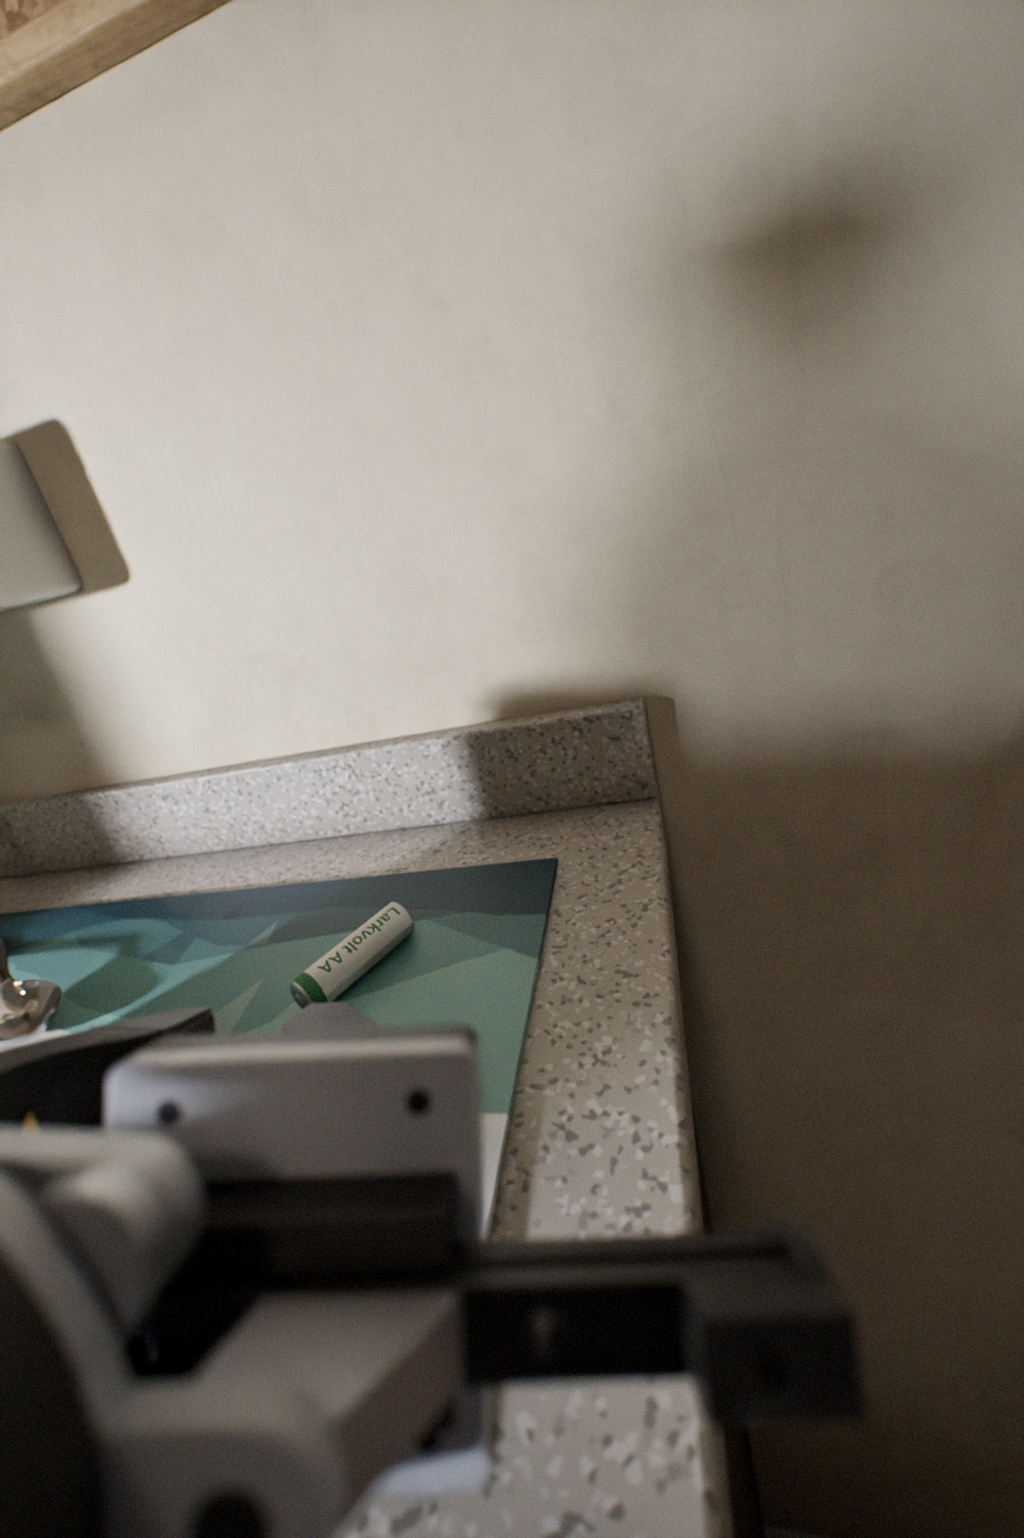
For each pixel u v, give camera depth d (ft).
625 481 0.877
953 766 0.949
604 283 0.790
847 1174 1.339
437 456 0.911
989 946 1.058
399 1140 0.234
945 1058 1.169
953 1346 1.504
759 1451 1.877
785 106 0.693
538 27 0.706
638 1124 0.515
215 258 0.863
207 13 0.757
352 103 0.765
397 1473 0.223
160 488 1.013
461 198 0.783
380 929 0.771
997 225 0.699
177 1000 0.811
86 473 1.027
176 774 1.233
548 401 0.855
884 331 0.756
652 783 1.003
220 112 0.794
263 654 1.100
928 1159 1.278
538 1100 0.559
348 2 0.728
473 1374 0.196
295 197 0.816
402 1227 0.206
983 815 0.970
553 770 1.028
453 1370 0.193
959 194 0.695
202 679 1.146
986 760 0.936
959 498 0.809
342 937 0.852
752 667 0.947
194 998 0.806
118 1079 0.237
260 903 0.994
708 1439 0.343
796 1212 1.419
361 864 1.053
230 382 0.925
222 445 0.965
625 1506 0.326
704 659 0.956
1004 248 0.705
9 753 1.313
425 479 0.928
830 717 0.955
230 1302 0.198
